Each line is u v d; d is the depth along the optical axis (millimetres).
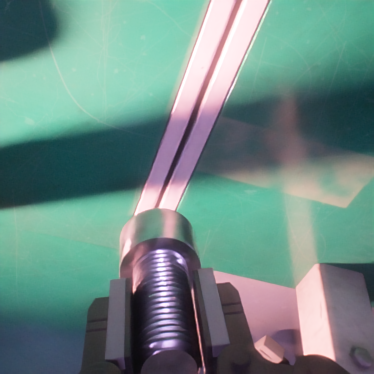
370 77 284
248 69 283
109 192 357
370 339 372
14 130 321
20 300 461
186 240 191
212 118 307
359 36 268
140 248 188
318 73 283
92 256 412
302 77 286
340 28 265
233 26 267
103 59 283
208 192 353
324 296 385
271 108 301
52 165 341
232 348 142
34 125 318
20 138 326
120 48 277
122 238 202
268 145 321
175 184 348
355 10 258
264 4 257
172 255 188
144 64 284
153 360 152
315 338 380
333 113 302
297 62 279
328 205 357
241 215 369
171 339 152
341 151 322
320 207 359
